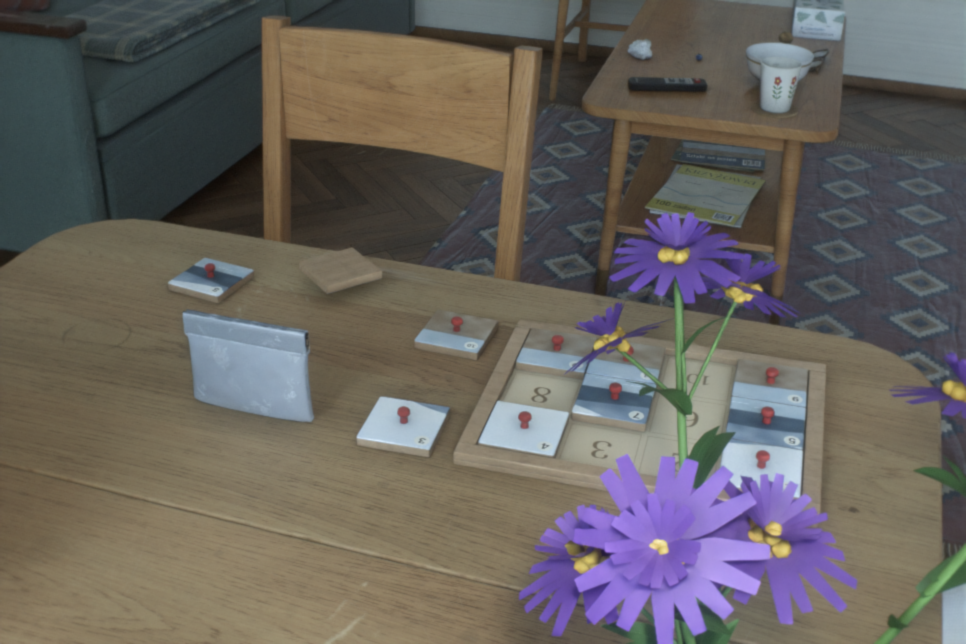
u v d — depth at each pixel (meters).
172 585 0.785
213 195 3.140
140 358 1.031
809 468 0.888
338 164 3.334
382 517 0.850
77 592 0.778
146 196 2.776
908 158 3.427
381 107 1.509
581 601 0.779
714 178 2.799
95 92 2.562
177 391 0.987
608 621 0.344
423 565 0.808
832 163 3.382
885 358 1.050
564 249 2.880
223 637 0.745
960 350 2.495
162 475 0.888
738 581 0.317
